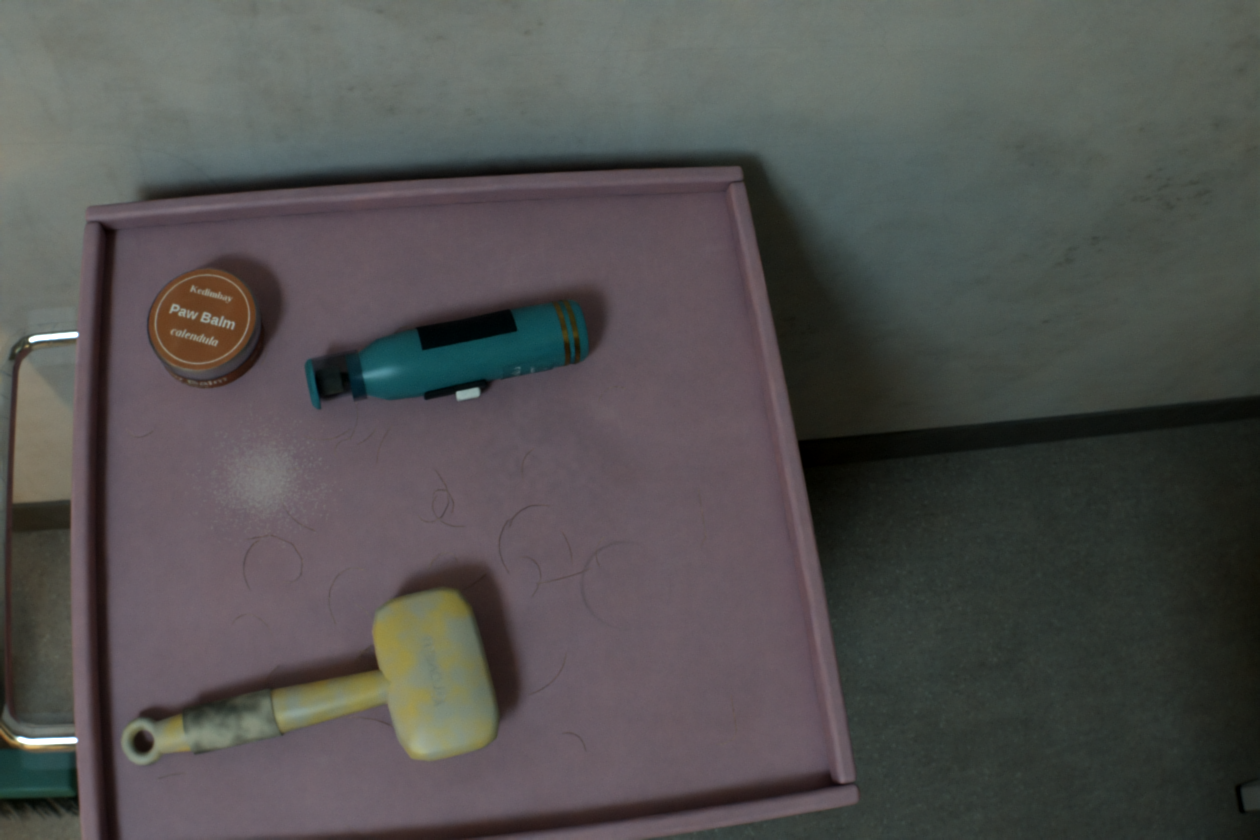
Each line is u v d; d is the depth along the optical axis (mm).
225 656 592
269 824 563
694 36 663
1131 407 1563
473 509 643
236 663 591
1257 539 1647
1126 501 1634
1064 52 718
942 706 1479
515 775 593
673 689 623
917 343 1198
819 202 879
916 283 1050
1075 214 953
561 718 608
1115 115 801
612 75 690
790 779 613
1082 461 1647
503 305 692
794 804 591
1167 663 1548
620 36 654
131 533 607
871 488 1579
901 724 1462
